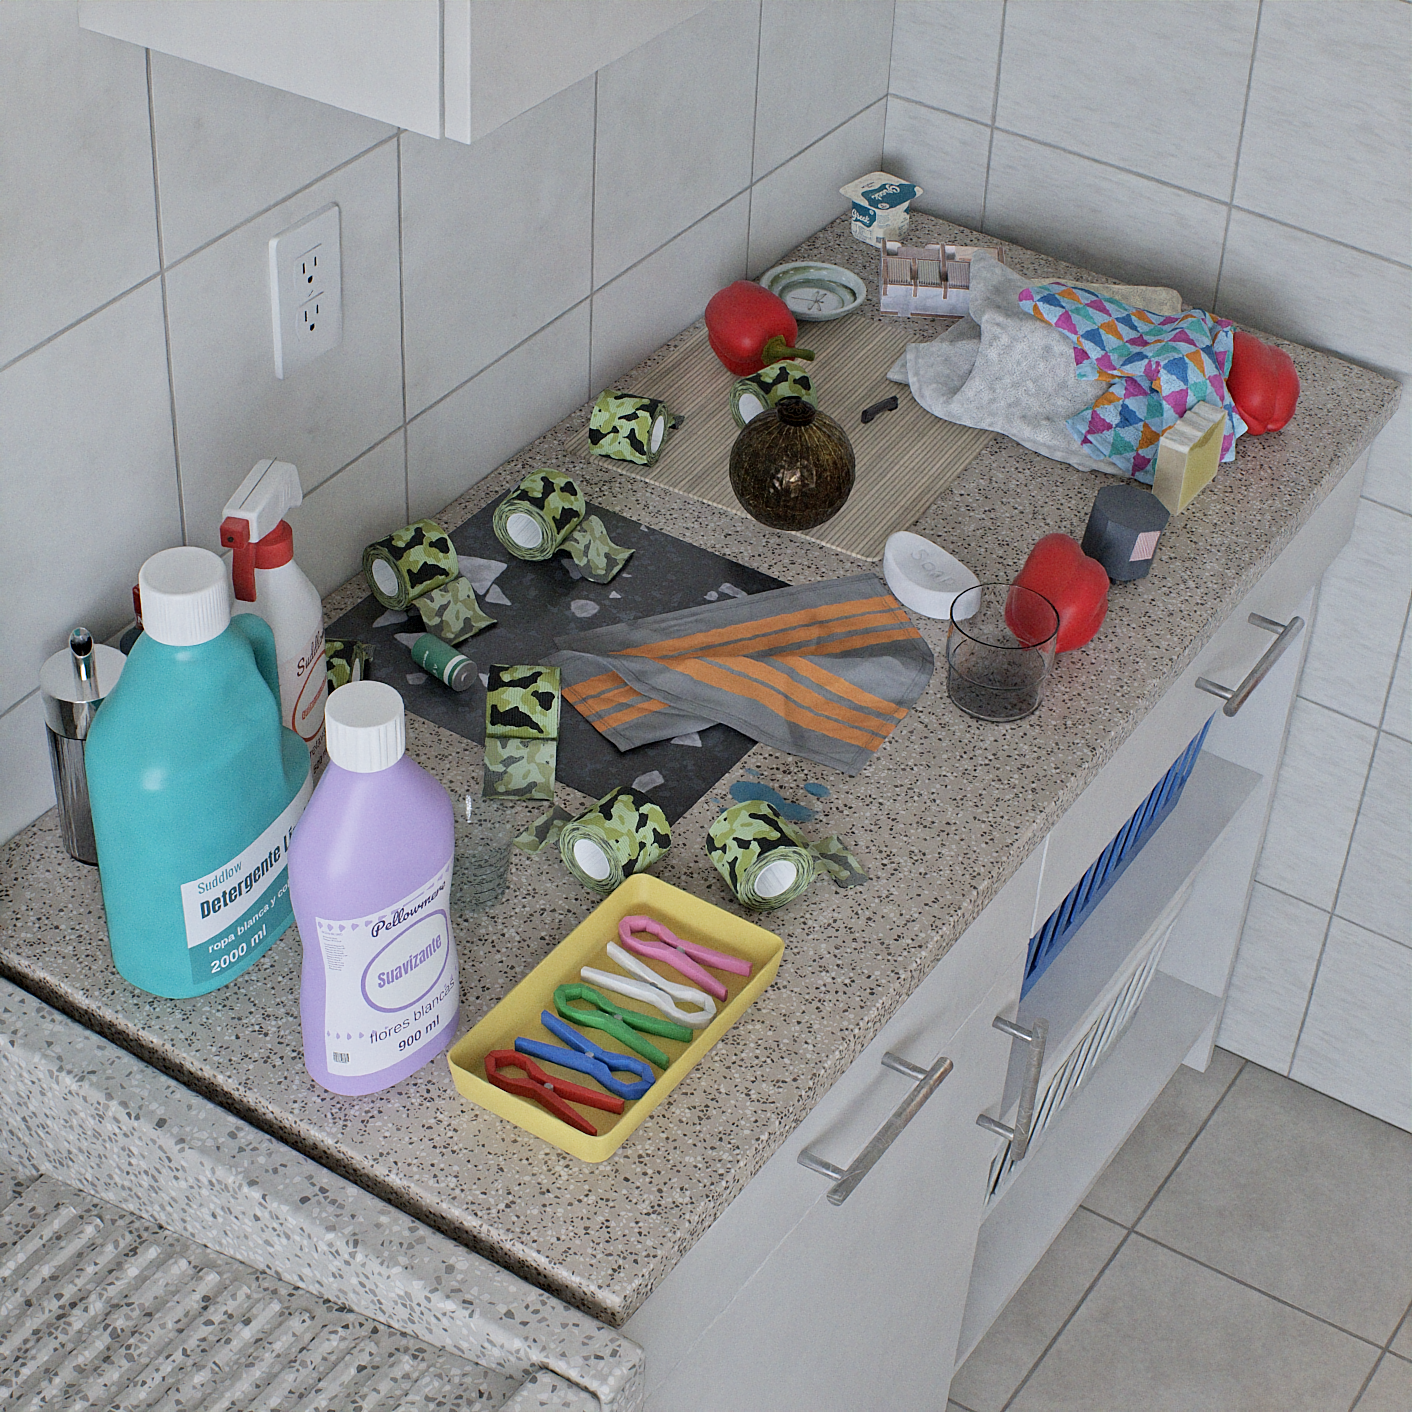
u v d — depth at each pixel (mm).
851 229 2504
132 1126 1587
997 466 2187
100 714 1575
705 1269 1650
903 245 2483
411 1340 1520
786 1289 1811
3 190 1535
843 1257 1898
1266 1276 2661
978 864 1798
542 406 2186
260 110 1718
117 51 1573
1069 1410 2521
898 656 1949
